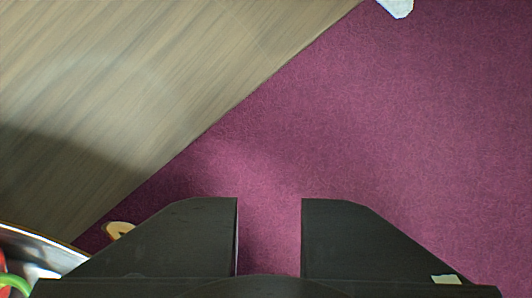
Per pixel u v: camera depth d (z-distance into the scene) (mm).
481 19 478
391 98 477
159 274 268
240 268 476
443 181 476
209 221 301
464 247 475
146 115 480
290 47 481
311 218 304
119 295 238
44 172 480
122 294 239
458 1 478
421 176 476
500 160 476
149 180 477
